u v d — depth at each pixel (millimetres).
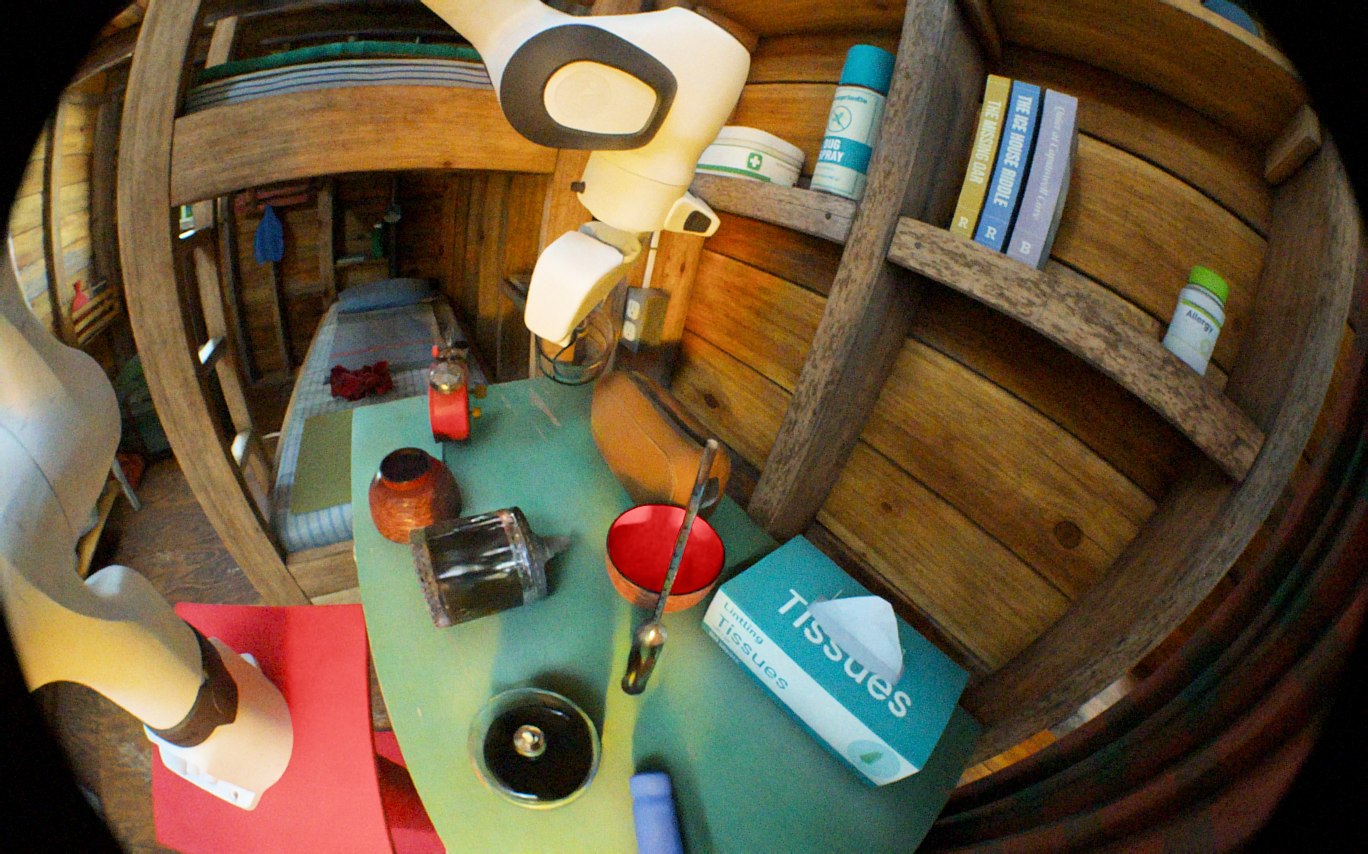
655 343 676
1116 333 173
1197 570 117
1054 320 212
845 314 359
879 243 314
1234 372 124
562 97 174
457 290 2210
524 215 1144
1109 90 149
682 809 202
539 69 155
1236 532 88
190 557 671
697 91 209
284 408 1538
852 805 209
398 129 385
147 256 169
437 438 427
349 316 1460
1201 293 117
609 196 274
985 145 223
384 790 303
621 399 468
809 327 561
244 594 729
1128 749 95
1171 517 181
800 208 369
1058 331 212
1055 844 76
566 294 287
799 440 432
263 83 203
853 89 300
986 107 207
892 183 286
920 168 278
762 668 296
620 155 249
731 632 317
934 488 452
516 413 587
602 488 493
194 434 342
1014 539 369
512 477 469
